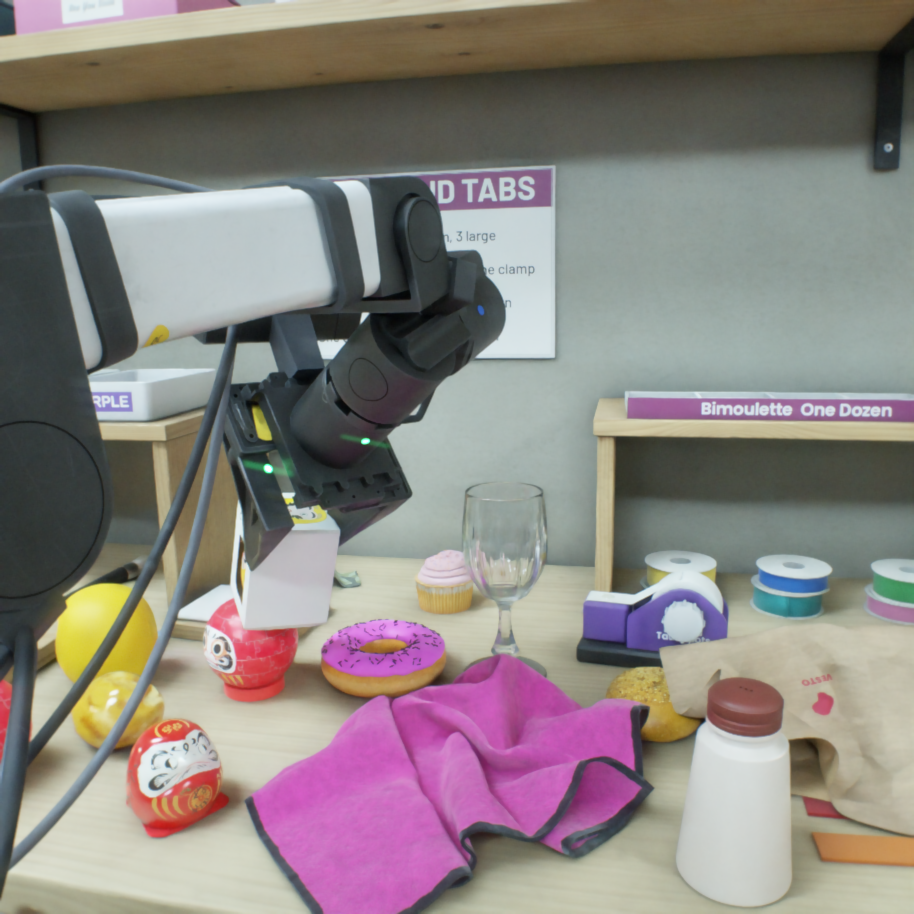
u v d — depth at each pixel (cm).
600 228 88.7
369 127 91.6
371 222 39.3
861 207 82.9
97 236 26.5
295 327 54.2
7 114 96.5
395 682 63.2
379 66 84.2
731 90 83.3
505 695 57.0
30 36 76.6
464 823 44.6
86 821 49.2
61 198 25.8
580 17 70.1
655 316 89.3
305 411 49.8
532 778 49.4
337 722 61.0
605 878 43.7
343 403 48.0
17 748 21.1
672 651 57.9
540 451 94.9
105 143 98.3
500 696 56.4
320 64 82.9
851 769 51.5
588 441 93.5
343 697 65.0
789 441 89.0
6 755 21.0
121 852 46.3
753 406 73.3
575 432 93.6
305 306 38.4
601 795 49.4
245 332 52.9
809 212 84.1
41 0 79.1
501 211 89.9
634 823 48.4
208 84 89.2
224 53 78.2
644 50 79.8
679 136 85.2
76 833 48.0
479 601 85.4
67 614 63.1
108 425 78.4
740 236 85.9
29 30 80.0
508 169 88.9
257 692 64.3
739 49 79.4
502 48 78.8
